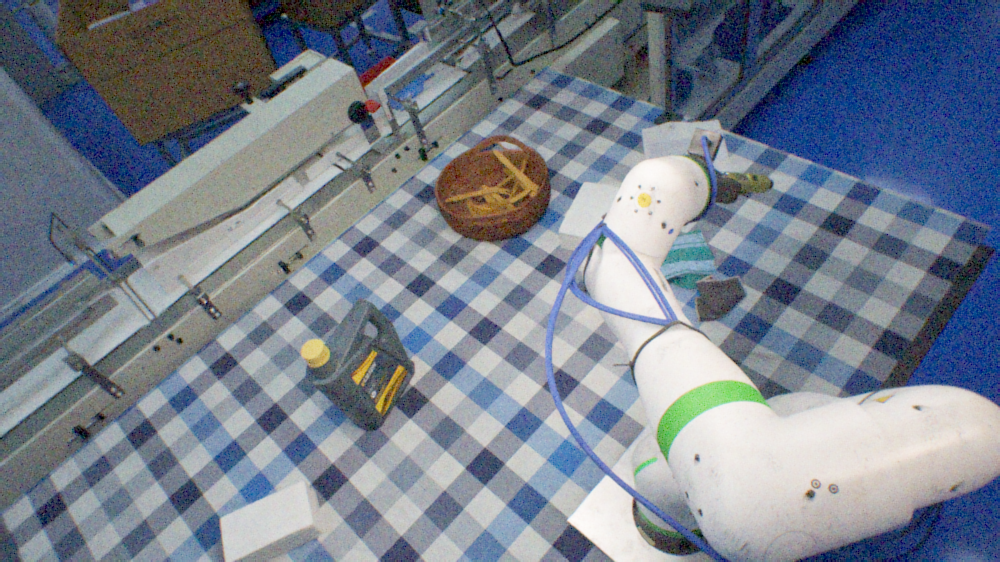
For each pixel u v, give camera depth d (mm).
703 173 962
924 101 2878
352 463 1389
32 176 3080
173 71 2955
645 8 1605
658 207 886
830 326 1356
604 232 927
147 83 2944
